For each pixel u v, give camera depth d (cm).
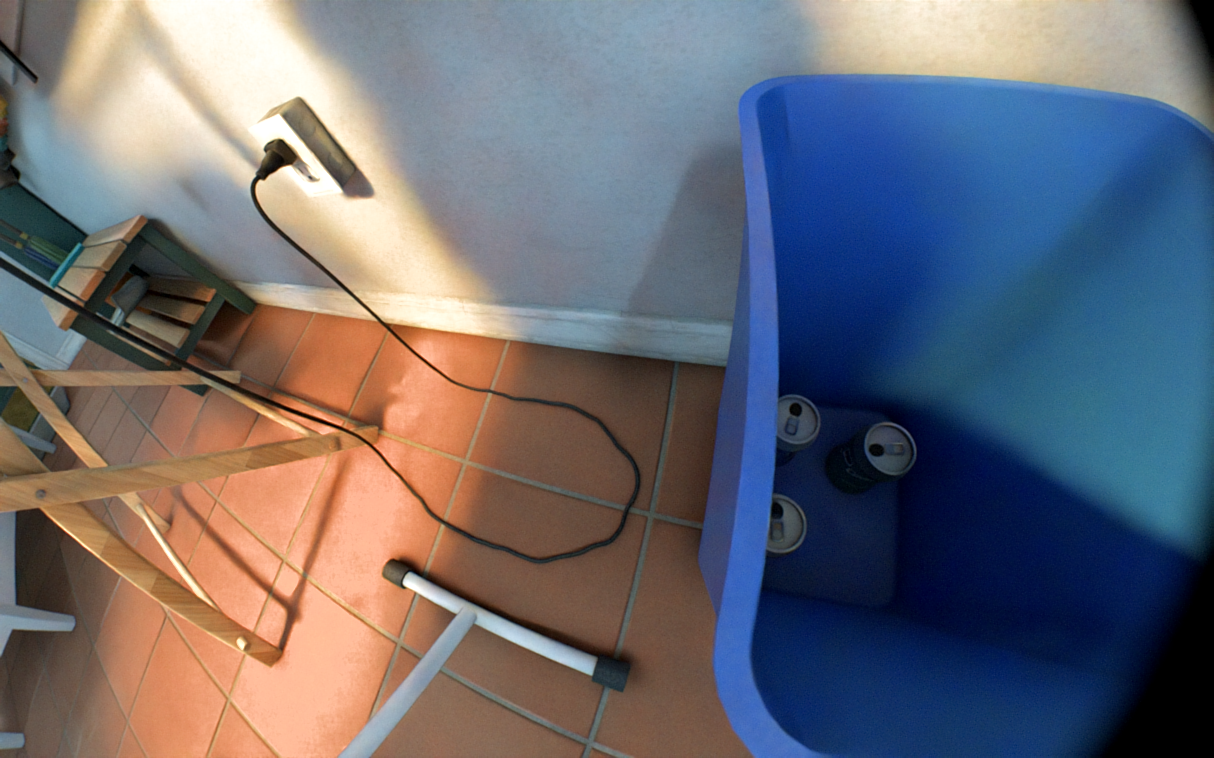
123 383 72.1
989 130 14.4
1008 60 13.4
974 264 21.0
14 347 160.8
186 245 99.0
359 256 67.2
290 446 54.3
